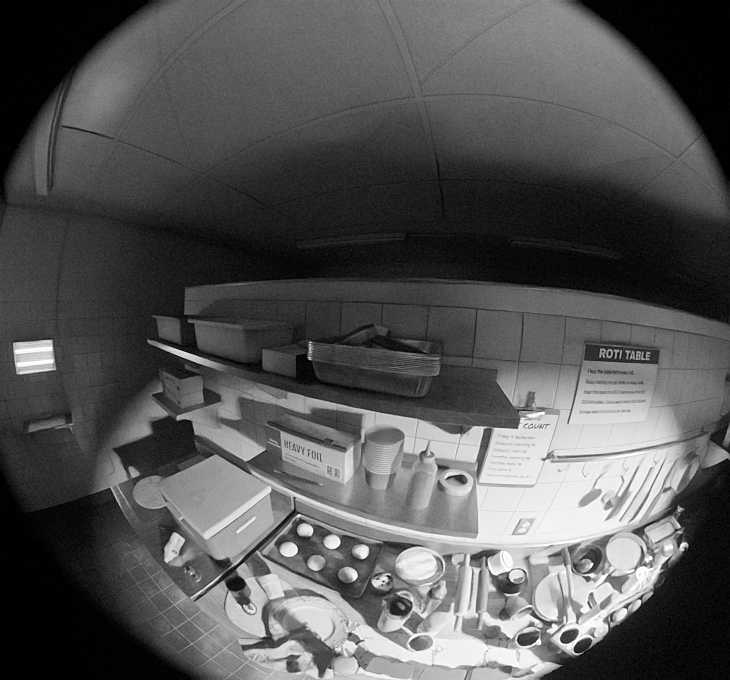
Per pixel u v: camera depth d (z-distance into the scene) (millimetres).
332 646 234
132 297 1488
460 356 687
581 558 365
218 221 1722
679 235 495
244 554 601
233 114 575
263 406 990
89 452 898
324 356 528
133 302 1504
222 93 446
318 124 717
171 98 366
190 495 632
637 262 1283
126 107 274
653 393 394
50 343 670
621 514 376
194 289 1177
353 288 804
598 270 1970
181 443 1977
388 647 240
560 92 300
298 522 871
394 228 1967
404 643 253
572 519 497
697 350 258
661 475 295
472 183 1075
